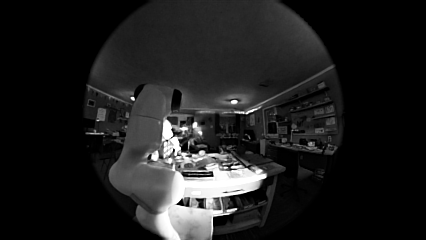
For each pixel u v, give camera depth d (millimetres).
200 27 713
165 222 127
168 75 1652
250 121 4395
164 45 903
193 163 777
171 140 621
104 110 1906
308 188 696
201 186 457
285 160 985
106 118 2020
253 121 4090
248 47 971
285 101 1988
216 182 474
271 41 786
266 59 1136
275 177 552
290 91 1939
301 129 1562
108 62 786
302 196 613
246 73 1595
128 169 130
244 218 509
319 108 1082
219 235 404
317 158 994
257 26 633
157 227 98
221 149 2846
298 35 534
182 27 687
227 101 3467
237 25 670
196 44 963
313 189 603
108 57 689
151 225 91
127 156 134
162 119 221
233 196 649
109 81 1336
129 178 120
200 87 2284
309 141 1208
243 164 746
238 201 563
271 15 448
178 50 1037
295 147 1356
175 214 263
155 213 108
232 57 1203
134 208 487
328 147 713
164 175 161
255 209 547
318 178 689
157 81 1842
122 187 102
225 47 1016
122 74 1273
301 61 928
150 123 180
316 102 1099
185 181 462
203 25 689
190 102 3658
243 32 751
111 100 2245
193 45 977
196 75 1723
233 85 2135
